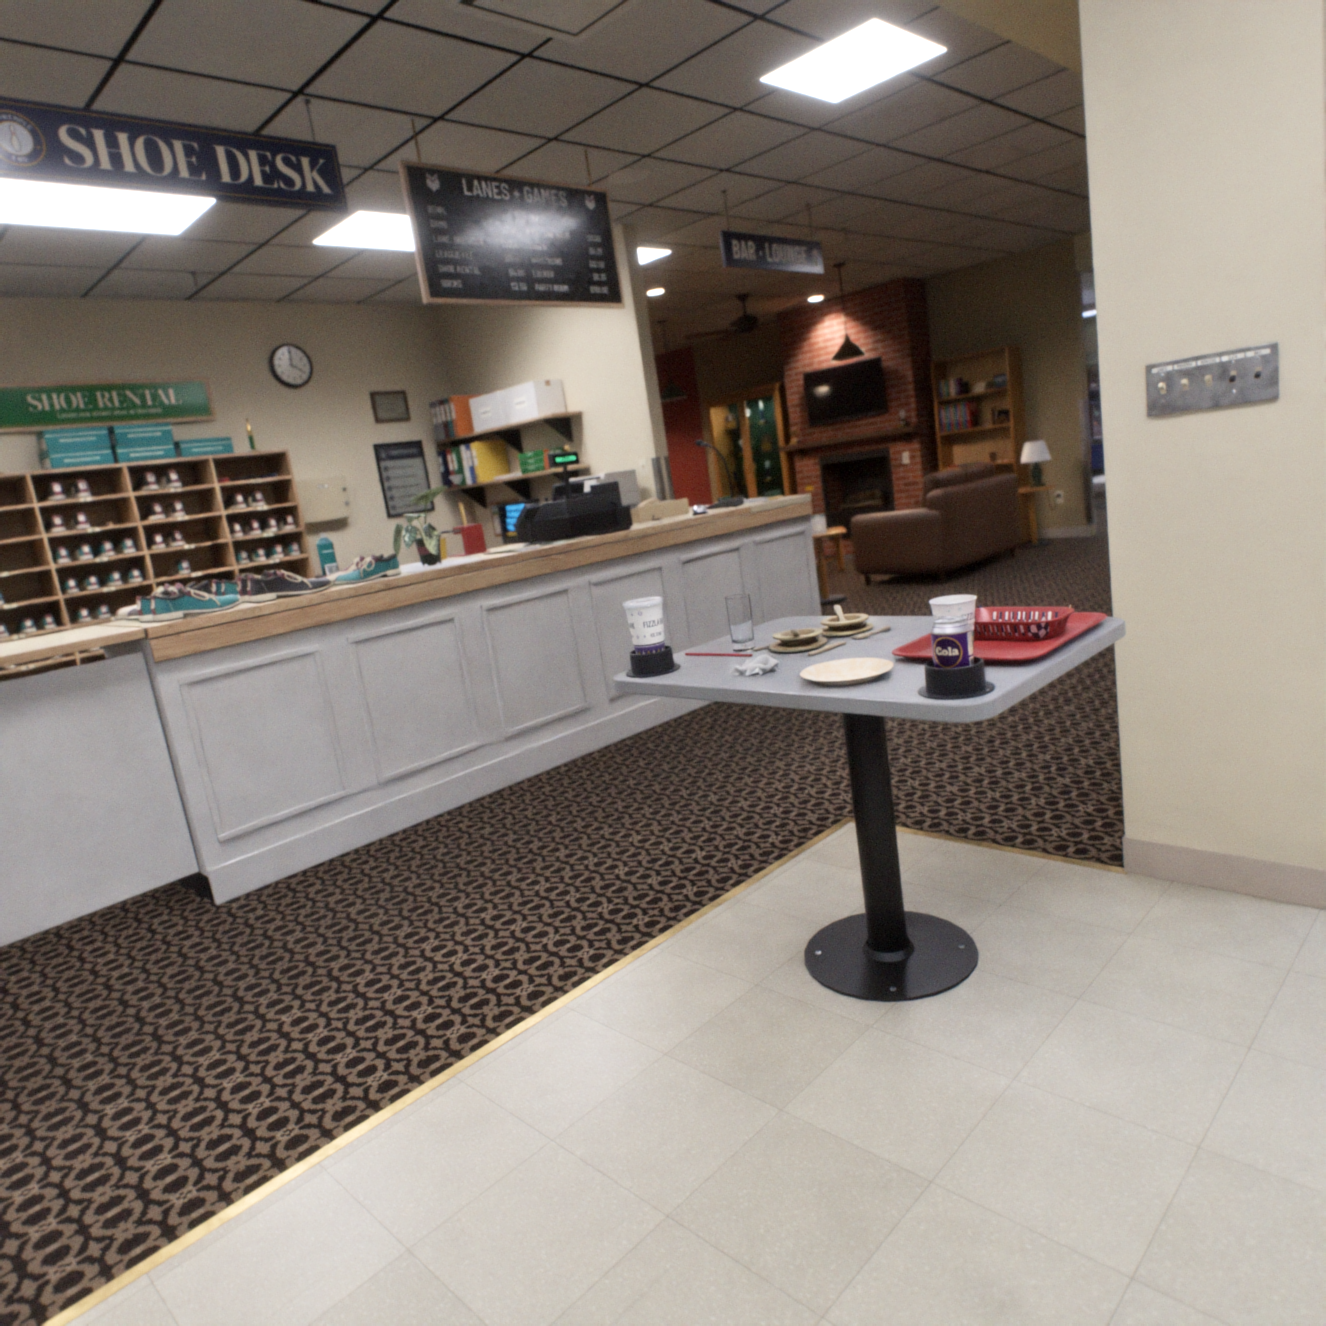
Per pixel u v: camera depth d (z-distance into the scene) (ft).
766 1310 4.318
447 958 8.156
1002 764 10.803
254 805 10.424
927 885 8.167
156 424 18.850
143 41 9.623
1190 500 6.874
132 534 18.874
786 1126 5.485
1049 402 29.375
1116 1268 4.263
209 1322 4.717
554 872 9.655
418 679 11.820
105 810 9.560
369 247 18.005
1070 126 17.136
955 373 31.214
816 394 33.409
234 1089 6.688
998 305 29.772
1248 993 6.058
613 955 7.775
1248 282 6.313
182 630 9.763
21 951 9.692
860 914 7.782
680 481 41.270
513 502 22.823
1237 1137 4.906
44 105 9.554
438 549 12.092
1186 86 6.297
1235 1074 5.359
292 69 10.672
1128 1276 4.215
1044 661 5.576
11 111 9.360
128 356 19.258
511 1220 5.086
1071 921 7.237
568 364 21.215
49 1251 5.375
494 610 12.597
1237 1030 5.724
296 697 10.721
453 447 23.493
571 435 21.645
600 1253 4.779
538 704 13.171
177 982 8.472
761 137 15.250
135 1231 5.430
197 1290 4.932
